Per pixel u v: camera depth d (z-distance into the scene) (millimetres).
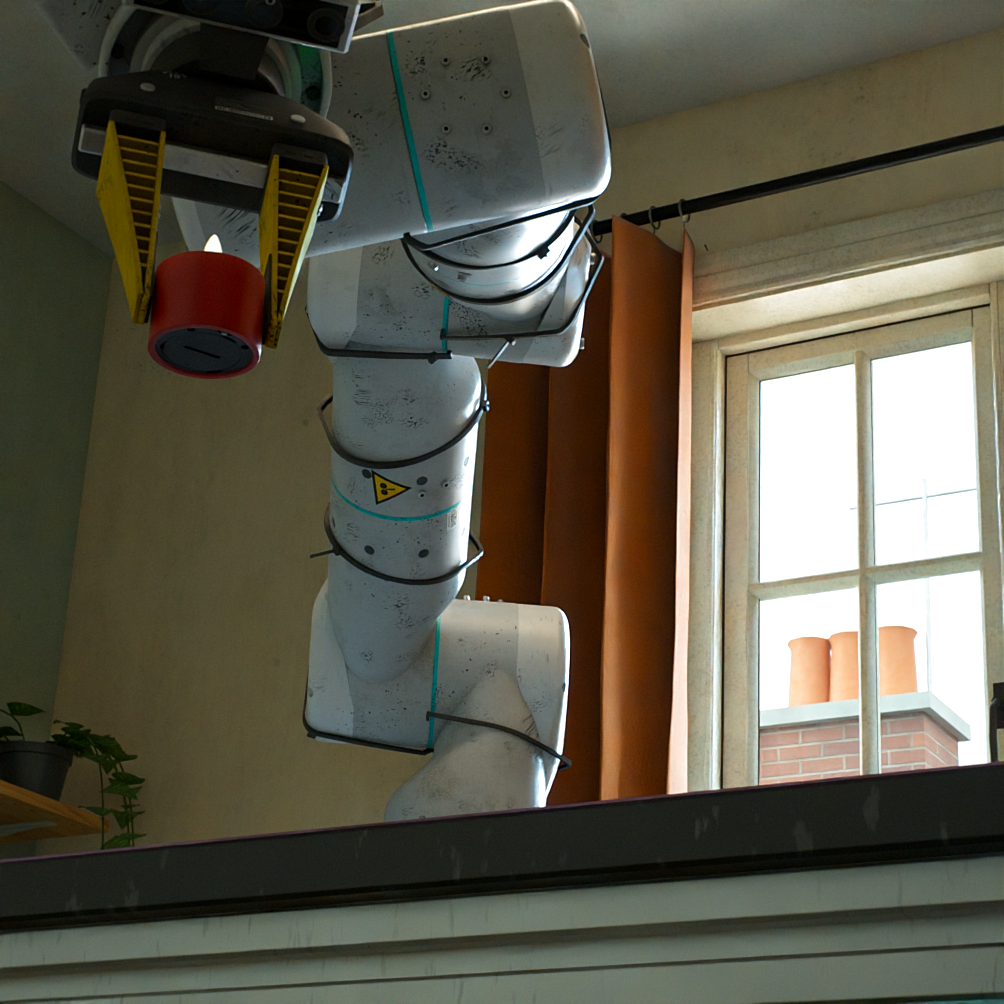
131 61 911
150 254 754
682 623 3187
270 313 747
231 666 3629
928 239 3240
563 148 1035
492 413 3343
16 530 3779
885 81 3397
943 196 3270
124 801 3532
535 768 1670
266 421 3788
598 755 3166
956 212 3226
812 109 3448
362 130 1026
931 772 565
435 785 1641
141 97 838
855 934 578
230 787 3539
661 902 600
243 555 3704
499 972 619
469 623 1693
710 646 3305
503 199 1053
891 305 3366
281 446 3750
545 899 619
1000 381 3223
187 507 3808
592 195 1073
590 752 3154
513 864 616
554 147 1034
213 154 846
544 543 3194
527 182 1046
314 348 3794
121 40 920
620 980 598
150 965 685
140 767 3649
